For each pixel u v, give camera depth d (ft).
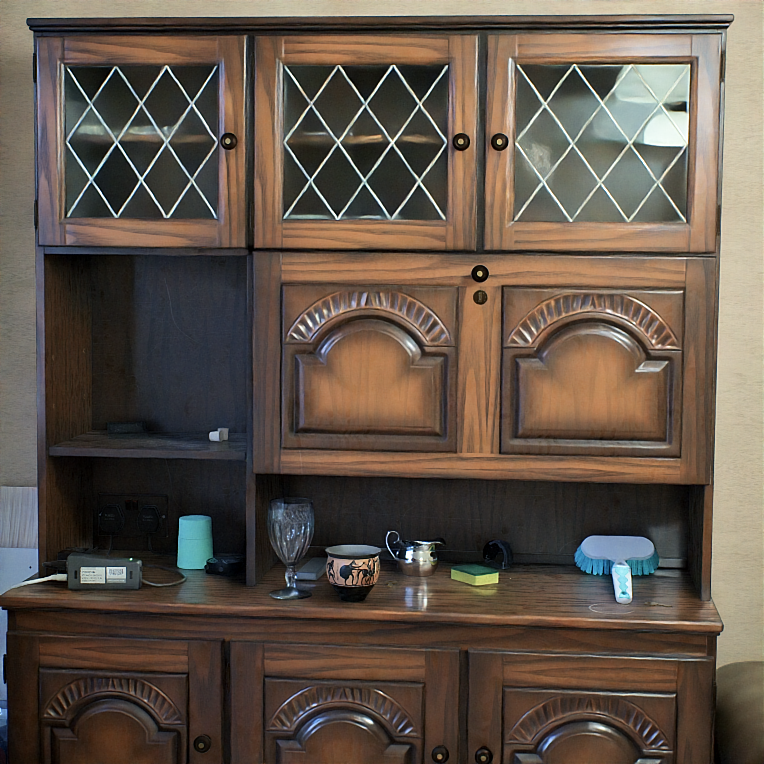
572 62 9.333
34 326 11.019
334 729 9.359
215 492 10.884
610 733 9.190
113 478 10.955
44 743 9.573
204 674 9.442
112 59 9.626
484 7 10.497
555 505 10.635
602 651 9.234
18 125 10.910
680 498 10.539
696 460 9.442
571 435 9.497
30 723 9.588
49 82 9.677
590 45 9.304
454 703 9.290
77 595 9.558
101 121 9.686
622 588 9.556
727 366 10.523
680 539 10.563
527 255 9.449
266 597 9.556
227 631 9.472
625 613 9.231
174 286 10.793
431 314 9.518
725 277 10.475
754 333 10.485
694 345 9.384
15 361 11.056
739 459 10.566
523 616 9.162
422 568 10.138
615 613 9.229
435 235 9.498
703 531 9.543
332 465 9.686
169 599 9.475
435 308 9.511
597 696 9.170
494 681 9.253
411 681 9.308
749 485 10.573
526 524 10.667
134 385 10.882
